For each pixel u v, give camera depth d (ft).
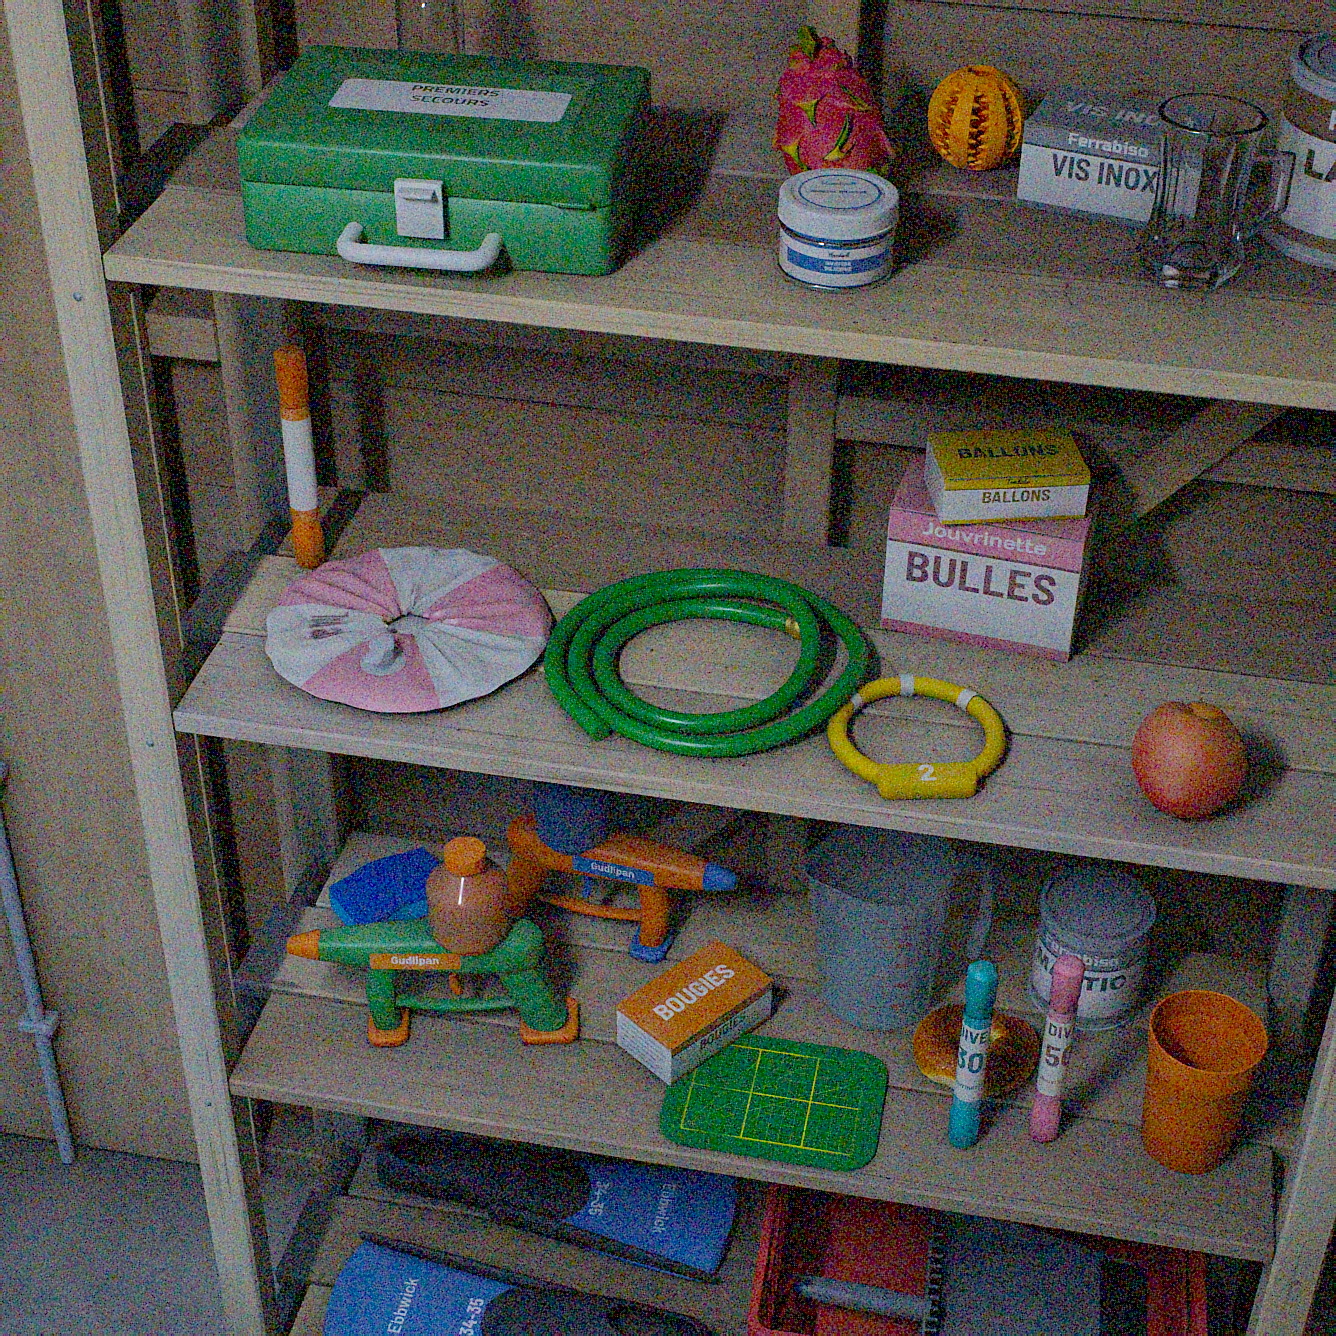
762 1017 6.156
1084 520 5.333
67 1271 7.557
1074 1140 5.852
